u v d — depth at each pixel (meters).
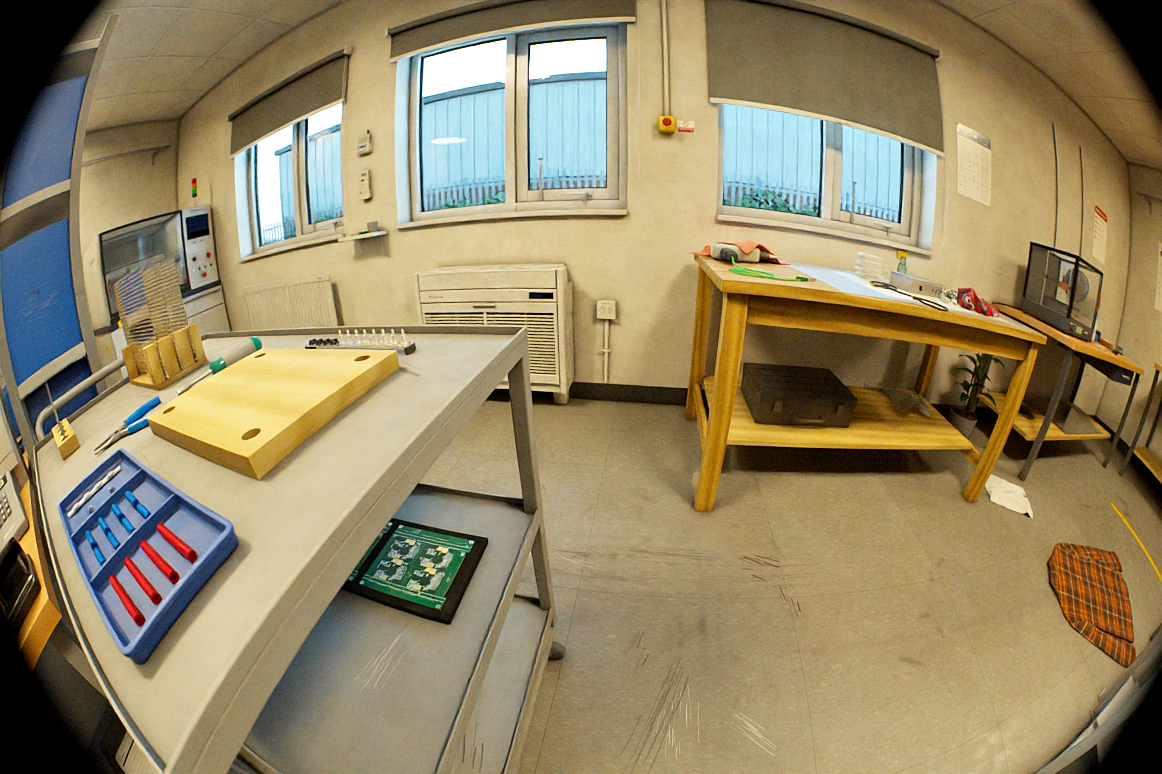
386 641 0.384
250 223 2.026
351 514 0.191
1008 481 1.206
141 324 0.337
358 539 0.196
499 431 1.804
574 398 2.110
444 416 0.306
